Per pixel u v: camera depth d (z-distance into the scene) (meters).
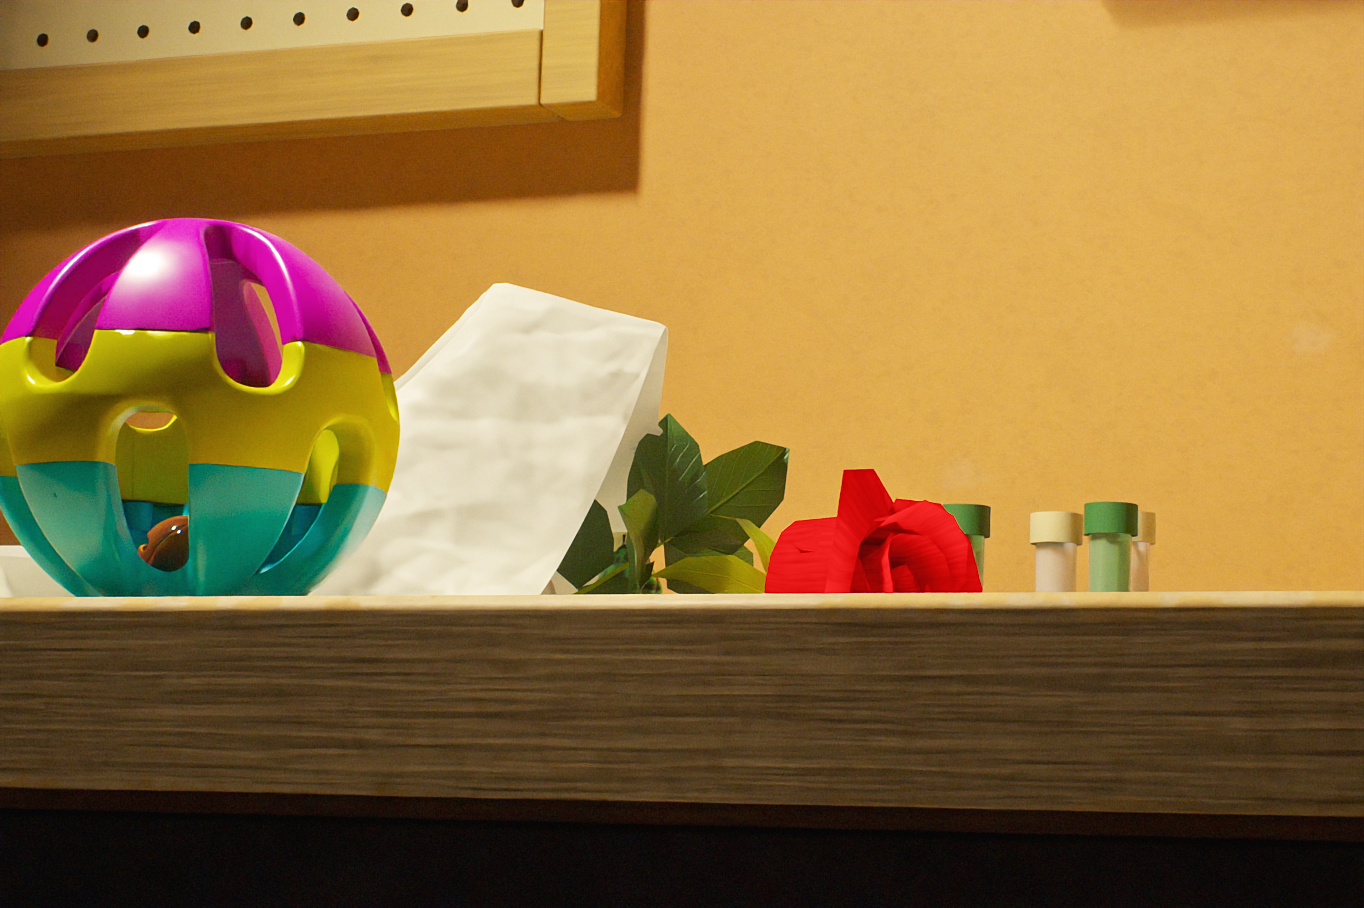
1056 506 1.233
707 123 1.311
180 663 0.583
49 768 0.591
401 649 0.566
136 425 1.395
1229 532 1.206
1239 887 0.545
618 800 0.547
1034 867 0.559
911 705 0.529
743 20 1.311
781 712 0.538
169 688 0.583
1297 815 0.503
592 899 0.589
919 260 1.268
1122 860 0.553
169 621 0.585
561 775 0.551
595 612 0.553
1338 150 1.210
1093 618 0.519
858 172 1.283
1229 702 0.509
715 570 0.909
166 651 0.584
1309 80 1.218
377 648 0.568
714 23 1.316
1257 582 1.199
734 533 0.985
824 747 0.534
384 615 0.568
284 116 1.354
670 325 1.305
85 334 0.684
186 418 0.620
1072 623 0.521
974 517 1.118
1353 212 1.204
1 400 0.637
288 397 0.627
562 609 0.556
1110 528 1.098
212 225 0.652
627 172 1.322
